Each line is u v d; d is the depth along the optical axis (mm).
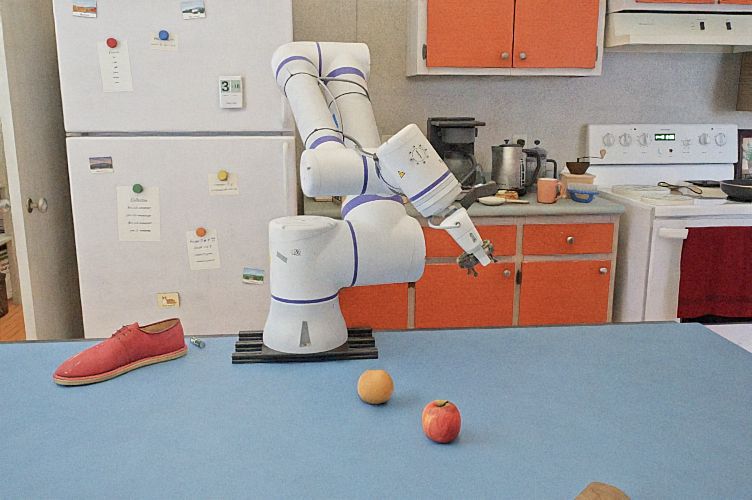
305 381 1393
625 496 952
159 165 2239
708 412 1257
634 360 1510
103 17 2123
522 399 1311
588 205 2660
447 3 2681
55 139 2506
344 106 1731
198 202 2279
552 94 3129
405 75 3036
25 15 2255
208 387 1363
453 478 1035
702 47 3156
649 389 1357
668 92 3189
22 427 1195
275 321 1505
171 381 1392
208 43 2175
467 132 2693
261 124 2248
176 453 1108
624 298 2813
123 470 1056
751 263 2567
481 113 3111
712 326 2671
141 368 1460
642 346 1596
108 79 2163
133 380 1397
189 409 1266
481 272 2674
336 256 1475
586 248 2703
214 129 2235
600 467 1067
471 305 2700
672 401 1303
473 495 991
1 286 4056
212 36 2171
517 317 2754
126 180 2237
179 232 2293
